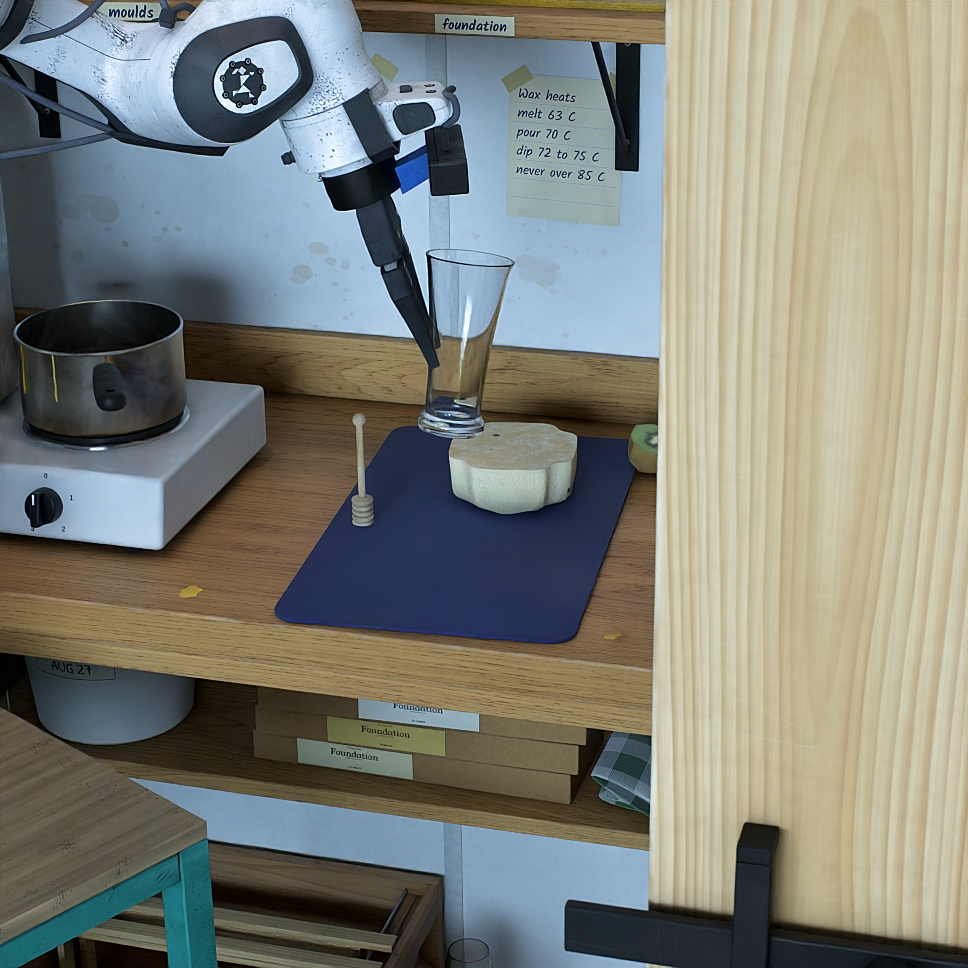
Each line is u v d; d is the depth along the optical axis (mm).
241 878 2628
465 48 2185
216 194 2324
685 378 664
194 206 2336
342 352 2332
